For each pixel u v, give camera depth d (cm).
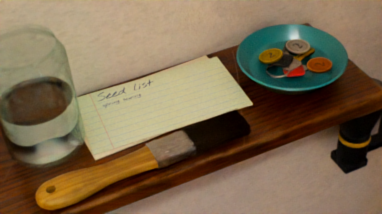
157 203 79.8
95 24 59.3
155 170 54.6
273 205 91.6
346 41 76.4
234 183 84.2
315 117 58.7
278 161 85.5
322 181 93.4
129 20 60.7
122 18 60.2
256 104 60.6
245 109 60.1
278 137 57.5
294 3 68.8
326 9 71.5
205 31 65.7
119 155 56.3
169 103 61.0
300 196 93.3
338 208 100.3
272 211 92.5
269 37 66.1
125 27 61.0
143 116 59.8
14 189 53.9
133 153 54.5
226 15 65.6
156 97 61.8
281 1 67.8
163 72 64.9
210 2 63.7
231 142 56.7
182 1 62.1
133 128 58.5
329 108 59.5
